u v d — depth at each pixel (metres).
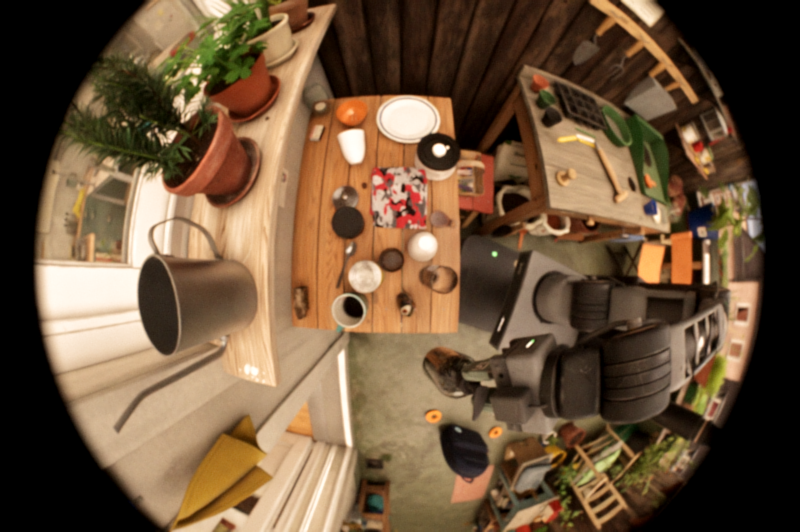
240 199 0.285
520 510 0.740
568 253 1.365
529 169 0.696
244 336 0.287
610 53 0.287
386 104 0.623
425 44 0.531
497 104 0.827
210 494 0.099
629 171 0.577
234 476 0.161
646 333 0.084
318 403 1.324
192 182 0.179
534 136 0.625
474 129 1.066
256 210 0.294
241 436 0.259
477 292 1.105
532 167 0.674
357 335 1.347
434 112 0.623
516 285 0.591
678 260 0.606
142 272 0.145
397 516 1.269
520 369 0.168
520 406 0.146
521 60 0.525
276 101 0.302
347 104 0.603
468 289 1.105
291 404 0.521
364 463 1.306
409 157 0.635
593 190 0.572
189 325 0.154
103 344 0.088
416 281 0.622
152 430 0.093
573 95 0.564
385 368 1.340
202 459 0.161
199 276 0.184
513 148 0.964
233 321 0.235
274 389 0.467
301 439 1.248
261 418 0.378
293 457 1.030
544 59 0.479
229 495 0.122
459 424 1.322
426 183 0.608
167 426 0.123
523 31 0.381
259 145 0.298
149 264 0.152
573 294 0.412
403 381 1.336
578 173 0.574
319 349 0.841
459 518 1.262
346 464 1.108
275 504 0.572
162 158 0.128
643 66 0.222
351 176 0.633
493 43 0.478
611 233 1.014
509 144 0.939
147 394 0.093
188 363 0.209
